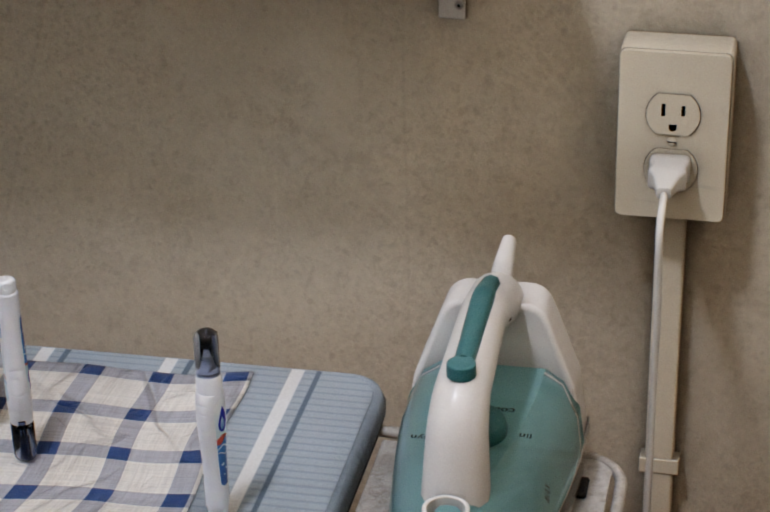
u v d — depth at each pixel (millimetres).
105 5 1317
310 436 1245
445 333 1203
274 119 1326
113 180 1377
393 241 1347
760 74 1231
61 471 1212
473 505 1072
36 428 1259
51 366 1331
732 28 1222
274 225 1363
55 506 1176
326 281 1374
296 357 1408
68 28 1331
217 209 1368
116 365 1333
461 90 1284
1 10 1337
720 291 1306
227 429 1254
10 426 1262
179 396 1291
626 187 1248
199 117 1339
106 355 1346
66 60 1343
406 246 1346
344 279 1370
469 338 1092
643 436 1370
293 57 1302
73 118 1362
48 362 1336
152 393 1296
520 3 1247
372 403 1283
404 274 1357
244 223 1368
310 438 1243
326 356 1402
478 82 1279
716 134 1217
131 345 1437
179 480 1199
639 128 1228
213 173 1356
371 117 1308
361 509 1201
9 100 1368
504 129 1289
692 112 1213
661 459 1358
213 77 1322
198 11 1303
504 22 1255
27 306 1444
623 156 1239
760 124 1246
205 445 1132
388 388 1402
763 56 1225
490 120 1289
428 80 1286
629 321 1332
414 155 1313
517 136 1289
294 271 1376
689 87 1208
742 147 1256
